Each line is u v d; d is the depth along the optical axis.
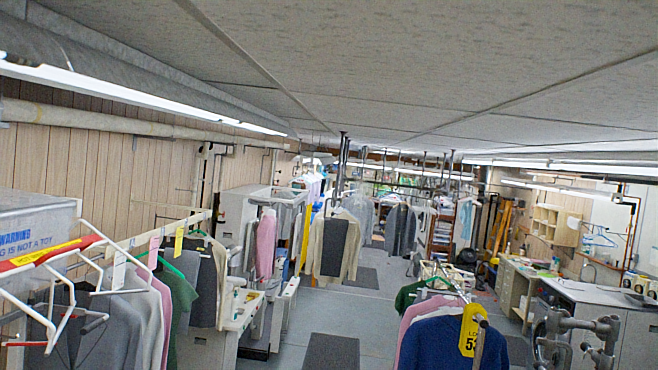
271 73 1.088
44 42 0.624
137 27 0.776
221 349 3.729
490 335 2.265
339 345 5.380
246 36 0.738
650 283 4.745
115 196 2.783
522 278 7.101
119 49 0.914
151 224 3.334
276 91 1.445
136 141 2.943
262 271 4.741
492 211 10.710
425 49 0.673
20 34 0.580
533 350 4.407
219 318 3.264
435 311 2.399
